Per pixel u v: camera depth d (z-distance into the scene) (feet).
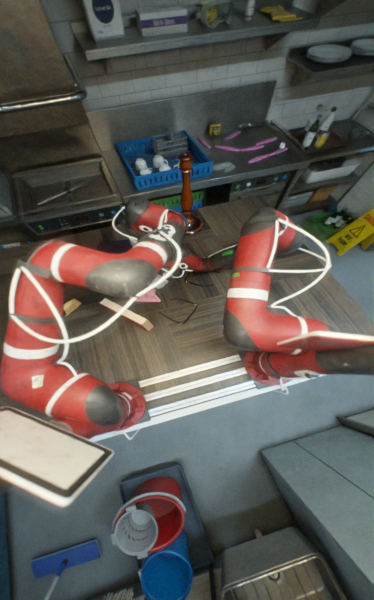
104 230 3.955
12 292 1.304
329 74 4.049
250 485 4.598
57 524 4.415
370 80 5.116
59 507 4.530
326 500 2.881
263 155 4.735
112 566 4.133
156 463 4.809
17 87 2.449
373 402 5.209
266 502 4.472
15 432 1.161
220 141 5.074
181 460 4.820
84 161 4.847
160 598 3.237
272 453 4.543
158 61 3.875
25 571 4.136
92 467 1.082
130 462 4.830
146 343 3.023
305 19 3.318
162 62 3.900
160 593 3.302
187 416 5.191
